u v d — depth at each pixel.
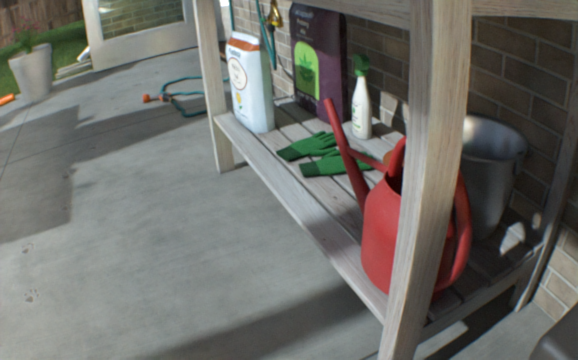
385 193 0.705
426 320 0.688
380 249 0.719
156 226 1.397
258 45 1.232
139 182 1.661
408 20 0.425
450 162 0.494
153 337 0.983
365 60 1.172
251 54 1.247
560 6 0.472
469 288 0.735
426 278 0.598
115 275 1.189
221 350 0.947
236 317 1.040
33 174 1.812
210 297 1.106
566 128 0.680
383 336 0.695
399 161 0.718
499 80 0.909
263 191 1.541
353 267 0.825
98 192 1.616
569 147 0.685
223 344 0.964
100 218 1.455
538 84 0.793
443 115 0.451
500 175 0.730
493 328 0.909
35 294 1.105
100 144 2.026
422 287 0.606
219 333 0.995
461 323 0.944
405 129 1.358
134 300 1.099
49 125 2.386
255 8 2.279
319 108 1.412
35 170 1.848
